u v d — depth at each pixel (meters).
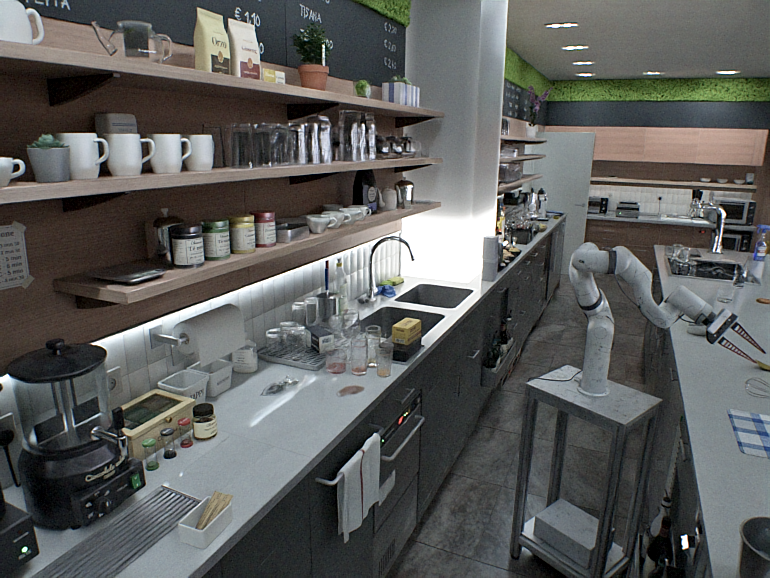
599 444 3.345
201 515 1.186
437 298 3.255
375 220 2.399
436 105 3.103
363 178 2.503
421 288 3.273
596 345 2.019
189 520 1.147
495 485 2.935
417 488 2.434
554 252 5.820
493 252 3.278
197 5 1.636
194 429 1.506
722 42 4.675
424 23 3.018
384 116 2.961
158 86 1.442
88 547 1.101
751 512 1.227
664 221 7.444
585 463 3.142
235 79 1.464
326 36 2.323
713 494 1.296
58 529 1.148
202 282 1.821
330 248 2.593
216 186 1.826
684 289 1.805
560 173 7.471
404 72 3.123
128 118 1.367
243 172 1.544
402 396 2.082
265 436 1.548
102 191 1.131
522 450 2.256
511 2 3.599
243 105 1.899
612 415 1.922
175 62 1.595
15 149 1.201
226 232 1.554
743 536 0.962
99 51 1.361
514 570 2.334
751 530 1.017
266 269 2.144
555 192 7.561
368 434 1.820
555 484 2.474
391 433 2.021
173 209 1.663
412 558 2.402
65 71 1.113
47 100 1.254
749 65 5.869
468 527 2.605
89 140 1.129
